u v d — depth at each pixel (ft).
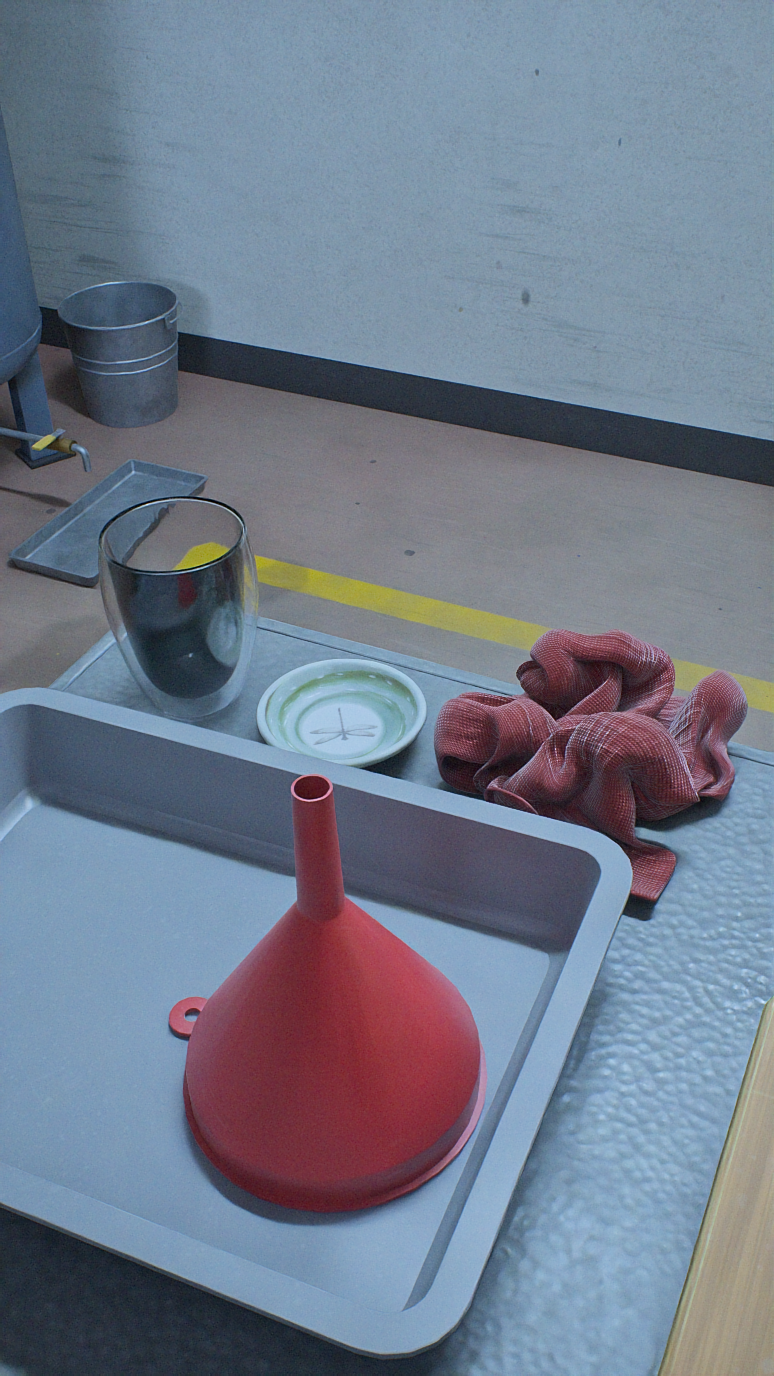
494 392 9.805
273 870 2.342
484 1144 1.903
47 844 2.409
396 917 2.249
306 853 1.697
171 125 9.751
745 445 9.181
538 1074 1.796
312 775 1.682
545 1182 1.874
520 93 8.526
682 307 8.843
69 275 10.934
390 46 8.723
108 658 2.852
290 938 1.785
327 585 8.493
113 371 9.897
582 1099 1.976
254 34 9.084
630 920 2.241
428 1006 1.876
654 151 8.365
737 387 8.985
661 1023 2.077
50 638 8.140
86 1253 1.813
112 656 2.857
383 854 2.279
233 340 10.580
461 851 2.214
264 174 9.643
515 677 7.705
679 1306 1.489
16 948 2.222
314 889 1.731
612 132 8.412
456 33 8.491
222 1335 1.721
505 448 9.803
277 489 9.444
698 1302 1.483
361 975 1.788
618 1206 1.843
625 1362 1.679
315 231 9.720
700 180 8.341
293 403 10.465
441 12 8.459
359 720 2.623
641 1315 1.724
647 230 8.660
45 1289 1.776
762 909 2.251
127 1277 1.785
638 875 2.298
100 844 2.405
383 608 8.278
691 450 9.377
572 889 2.155
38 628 8.225
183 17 9.240
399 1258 1.784
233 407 10.444
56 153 10.324
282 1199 1.844
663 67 8.068
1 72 10.133
